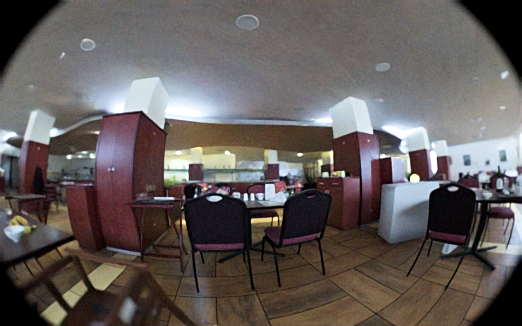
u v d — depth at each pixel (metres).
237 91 2.455
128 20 0.508
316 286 0.896
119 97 1.942
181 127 3.678
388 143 5.284
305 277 1.057
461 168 4.249
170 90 2.155
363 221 2.229
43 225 0.212
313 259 1.386
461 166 4.248
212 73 1.859
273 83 2.215
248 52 1.454
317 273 1.097
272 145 6.342
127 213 1.272
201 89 2.281
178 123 3.371
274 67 1.782
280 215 3.611
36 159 1.092
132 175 1.325
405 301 0.386
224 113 3.417
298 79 2.066
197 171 6.921
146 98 1.648
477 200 0.378
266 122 3.807
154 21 0.672
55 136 2.175
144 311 0.185
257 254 1.601
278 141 5.646
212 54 1.436
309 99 2.731
